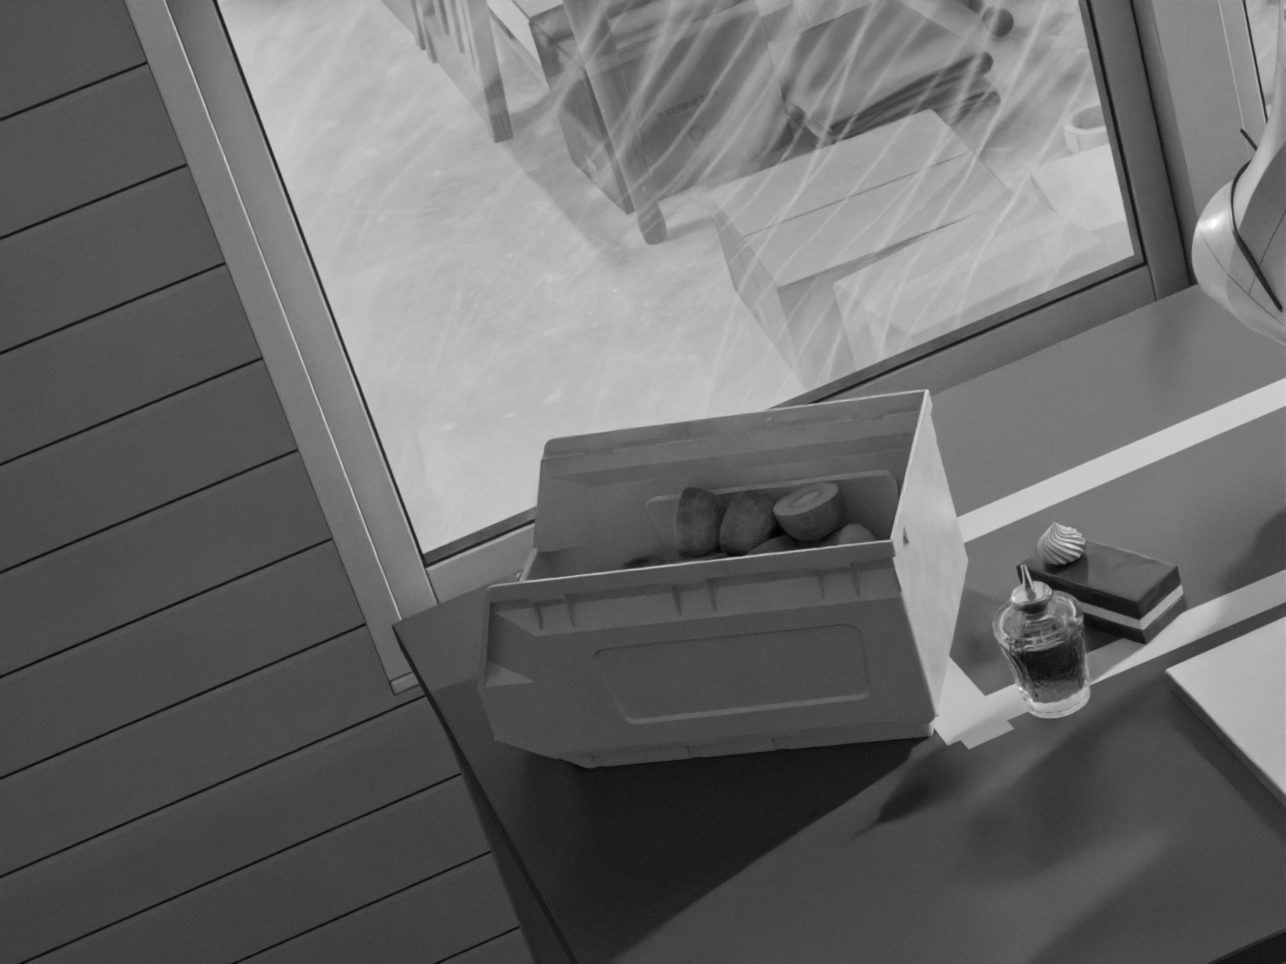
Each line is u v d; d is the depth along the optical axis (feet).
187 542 9.857
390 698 10.326
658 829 7.866
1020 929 7.192
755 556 7.661
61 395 9.519
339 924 10.634
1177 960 6.968
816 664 7.819
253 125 9.499
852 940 7.317
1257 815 7.301
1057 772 7.630
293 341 9.685
